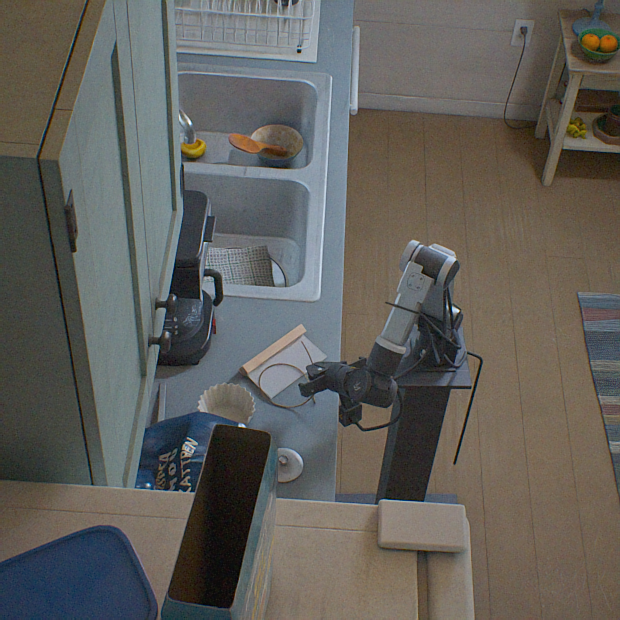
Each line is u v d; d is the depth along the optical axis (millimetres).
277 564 1246
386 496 2741
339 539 1272
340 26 3219
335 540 1271
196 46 3104
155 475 2161
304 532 1275
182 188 1956
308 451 2242
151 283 1649
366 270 3848
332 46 3152
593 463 3373
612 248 3992
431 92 4372
